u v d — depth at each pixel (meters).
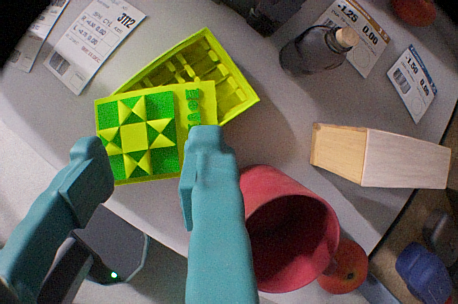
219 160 0.099
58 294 0.589
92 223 0.872
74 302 1.244
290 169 0.255
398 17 0.216
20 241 0.059
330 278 0.241
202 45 0.179
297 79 0.227
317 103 0.238
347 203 0.282
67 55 0.170
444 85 0.260
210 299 0.051
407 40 0.229
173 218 0.248
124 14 0.170
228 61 0.181
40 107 0.181
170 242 0.255
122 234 0.912
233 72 0.185
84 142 0.099
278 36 0.209
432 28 0.226
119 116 0.166
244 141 0.238
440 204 0.353
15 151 0.899
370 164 0.166
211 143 0.100
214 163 0.097
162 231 0.250
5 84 0.154
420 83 0.245
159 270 1.278
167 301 1.351
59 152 0.202
